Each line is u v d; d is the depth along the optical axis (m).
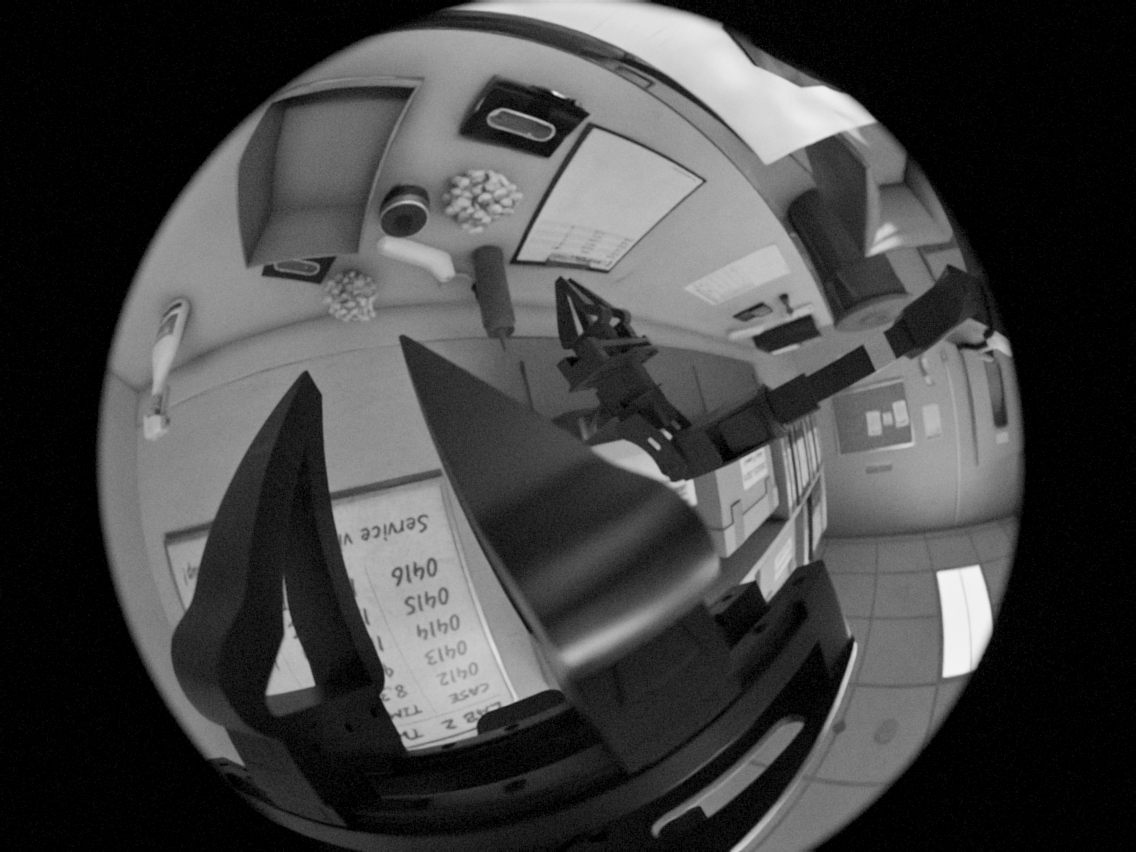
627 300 0.705
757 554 0.577
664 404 0.260
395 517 0.457
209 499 0.250
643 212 0.359
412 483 0.475
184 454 0.209
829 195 0.432
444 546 0.495
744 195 0.287
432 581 0.473
